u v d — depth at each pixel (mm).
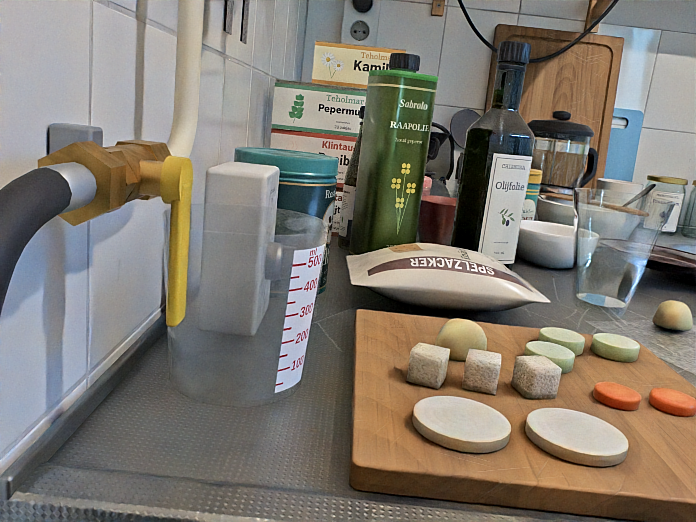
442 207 804
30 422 284
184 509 259
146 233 418
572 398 386
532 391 377
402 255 574
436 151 1135
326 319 529
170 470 291
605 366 448
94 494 262
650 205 1272
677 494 291
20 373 270
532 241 813
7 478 254
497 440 309
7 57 234
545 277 779
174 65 439
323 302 575
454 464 296
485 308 564
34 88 256
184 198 275
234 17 614
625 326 603
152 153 294
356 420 328
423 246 603
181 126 367
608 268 879
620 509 289
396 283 550
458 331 425
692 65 1291
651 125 1321
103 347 364
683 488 297
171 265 280
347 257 640
